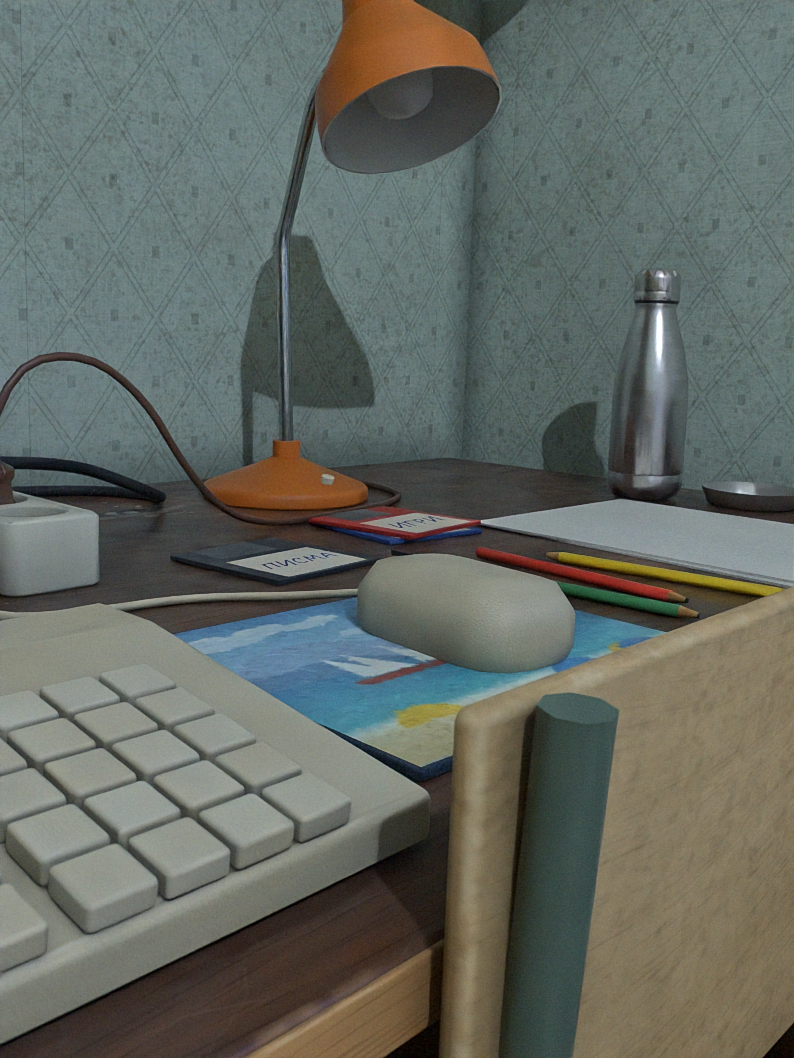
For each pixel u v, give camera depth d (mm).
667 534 766
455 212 1252
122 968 212
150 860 222
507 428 1272
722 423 1079
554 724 216
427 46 700
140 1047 198
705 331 1081
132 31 907
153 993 215
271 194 1045
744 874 335
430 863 274
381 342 1190
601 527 786
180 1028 204
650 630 495
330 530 752
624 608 553
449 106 817
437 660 436
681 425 947
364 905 252
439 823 297
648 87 1097
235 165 1007
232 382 1042
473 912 224
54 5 852
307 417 1123
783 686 337
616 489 969
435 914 249
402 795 276
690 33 1059
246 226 1028
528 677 418
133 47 910
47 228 876
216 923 229
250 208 1028
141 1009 210
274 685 398
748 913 343
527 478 1093
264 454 1086
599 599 561
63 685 293
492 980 233
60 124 871
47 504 582
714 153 1055
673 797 288
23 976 195
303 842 249
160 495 802
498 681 412
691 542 737
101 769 253
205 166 982
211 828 238
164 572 600
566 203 1181
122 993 214
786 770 350
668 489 951
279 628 476
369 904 252
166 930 219
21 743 260
